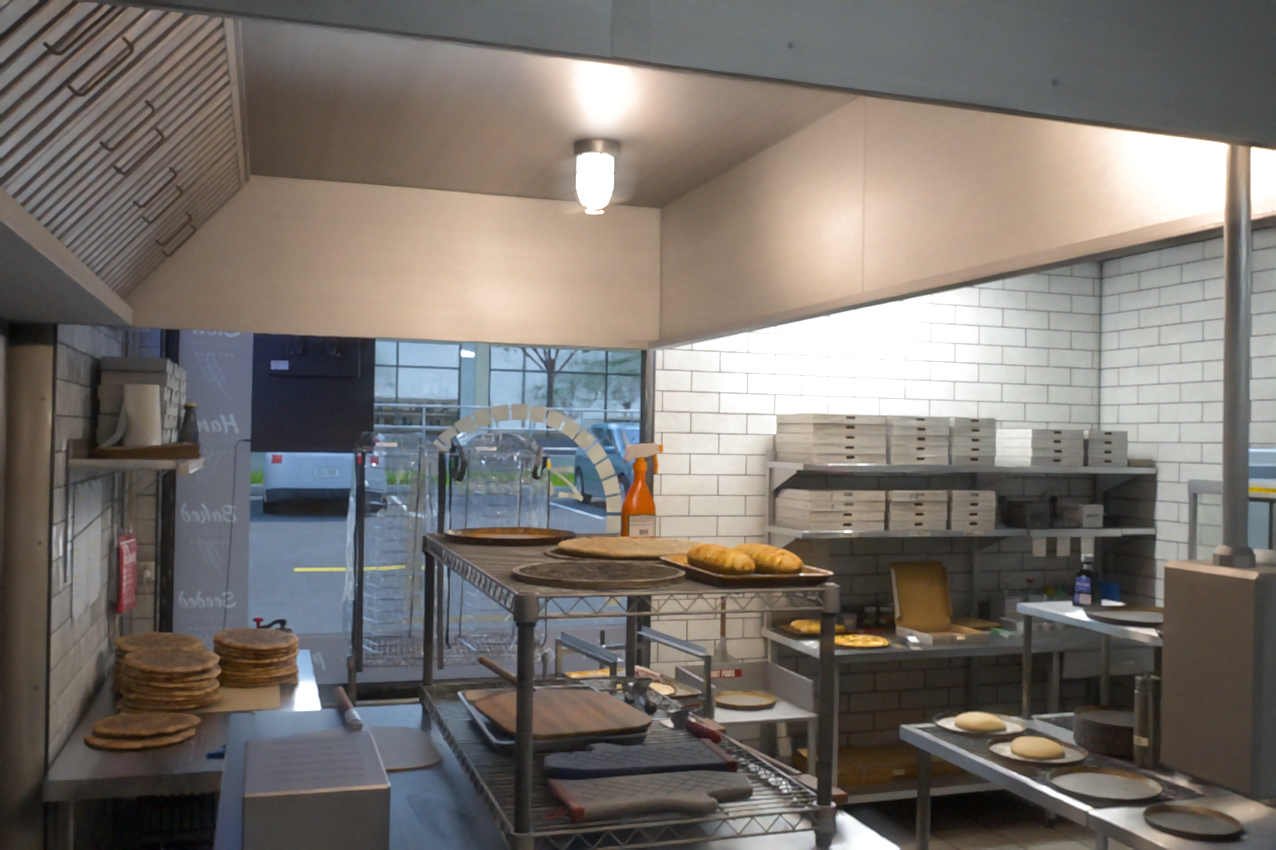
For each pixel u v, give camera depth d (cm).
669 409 565.6
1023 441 586.0
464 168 311.7
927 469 558.6
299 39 211.2
